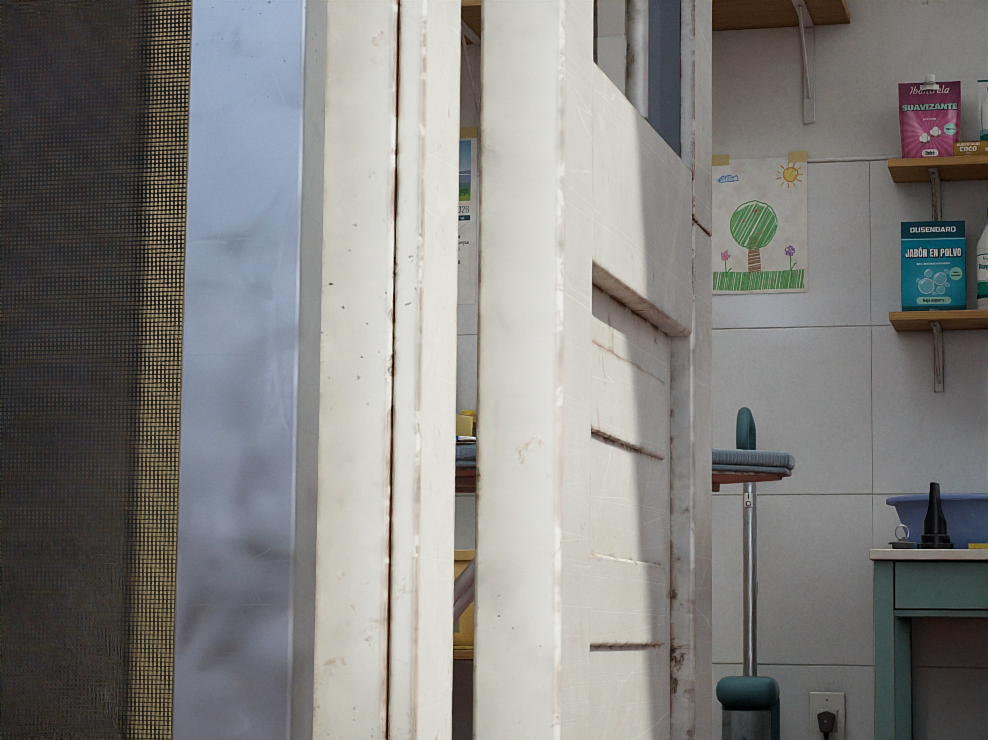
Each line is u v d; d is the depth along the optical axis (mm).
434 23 940
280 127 811
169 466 820
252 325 805
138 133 899
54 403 834
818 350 4853
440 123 946
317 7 827
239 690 790
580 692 1026
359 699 901
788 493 4833
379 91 929
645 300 1197
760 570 4828
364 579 906
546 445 1001
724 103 4974
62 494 889
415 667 897
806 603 4796
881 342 4822
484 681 996
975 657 4697
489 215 1021
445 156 953
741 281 4910
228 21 821
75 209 842
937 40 4874
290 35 814
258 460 798
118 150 839
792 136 4927
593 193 1078
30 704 822
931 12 4884
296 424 797
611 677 1155
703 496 1347
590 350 1060
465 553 4524
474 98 5119
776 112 4943
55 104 848
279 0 817
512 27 1029
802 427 4842
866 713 4738
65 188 843
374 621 903
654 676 1264
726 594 4840
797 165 4910
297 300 802
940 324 4702
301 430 801
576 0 1047
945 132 4780
